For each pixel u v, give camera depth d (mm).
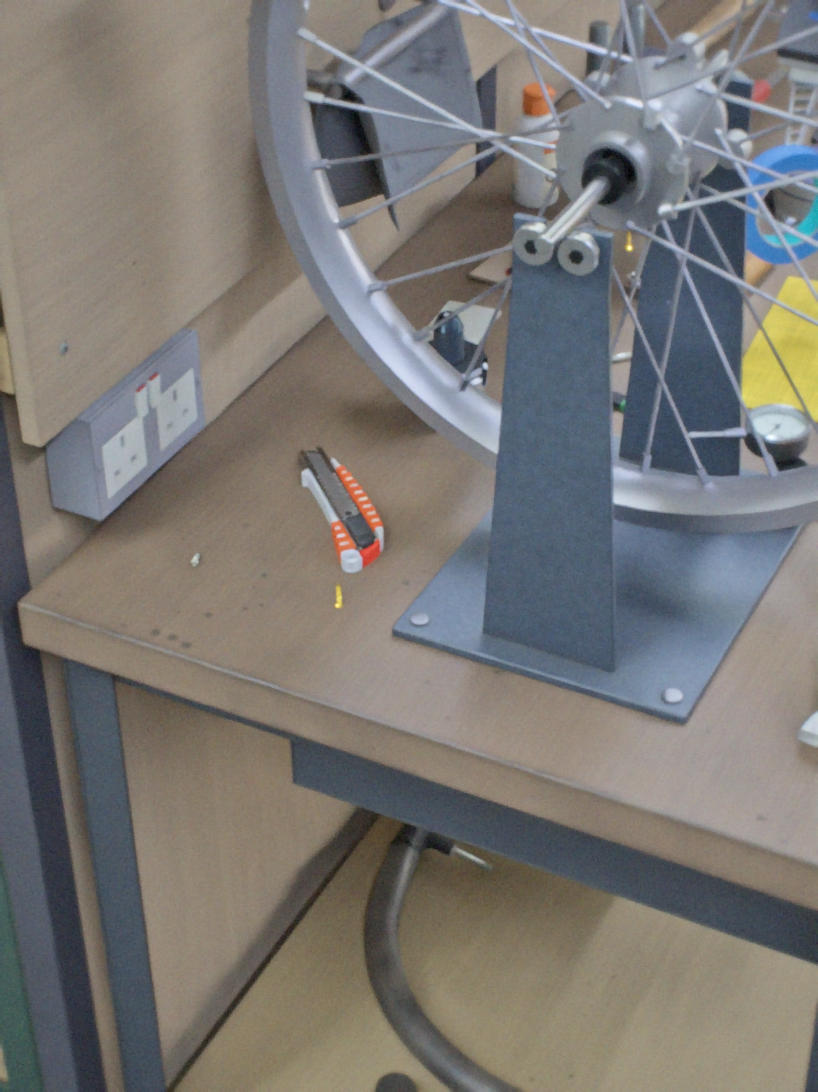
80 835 1698
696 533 1519
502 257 1885
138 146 1433
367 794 1549
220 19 1487
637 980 2003
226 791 1931
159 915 1871
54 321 1396
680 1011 1970
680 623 1431
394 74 1669
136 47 1399
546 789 1324
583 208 1227
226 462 1621
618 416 1667
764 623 1443
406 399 1481
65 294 1399
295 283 1787
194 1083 1909
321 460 1604
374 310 1469
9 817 1628
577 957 2028
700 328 1506
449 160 2014
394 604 1467
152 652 1435
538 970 2015
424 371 1476
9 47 1272
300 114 1413
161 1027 1937
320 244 1449
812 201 1891
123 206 1436
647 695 1369
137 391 1499
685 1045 1936
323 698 1384
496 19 1332
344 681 1398
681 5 2395
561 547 1350
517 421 1310
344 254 1459
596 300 1232
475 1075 1870
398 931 2034
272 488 1590
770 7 1192
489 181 2023
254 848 2023
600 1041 1942
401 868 2084
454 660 1415
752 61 2257
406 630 1430
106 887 1671
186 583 1492
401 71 1673
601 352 1251
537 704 1375
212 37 1484
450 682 1395
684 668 1391
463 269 1876
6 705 1549
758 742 1341
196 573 1501
